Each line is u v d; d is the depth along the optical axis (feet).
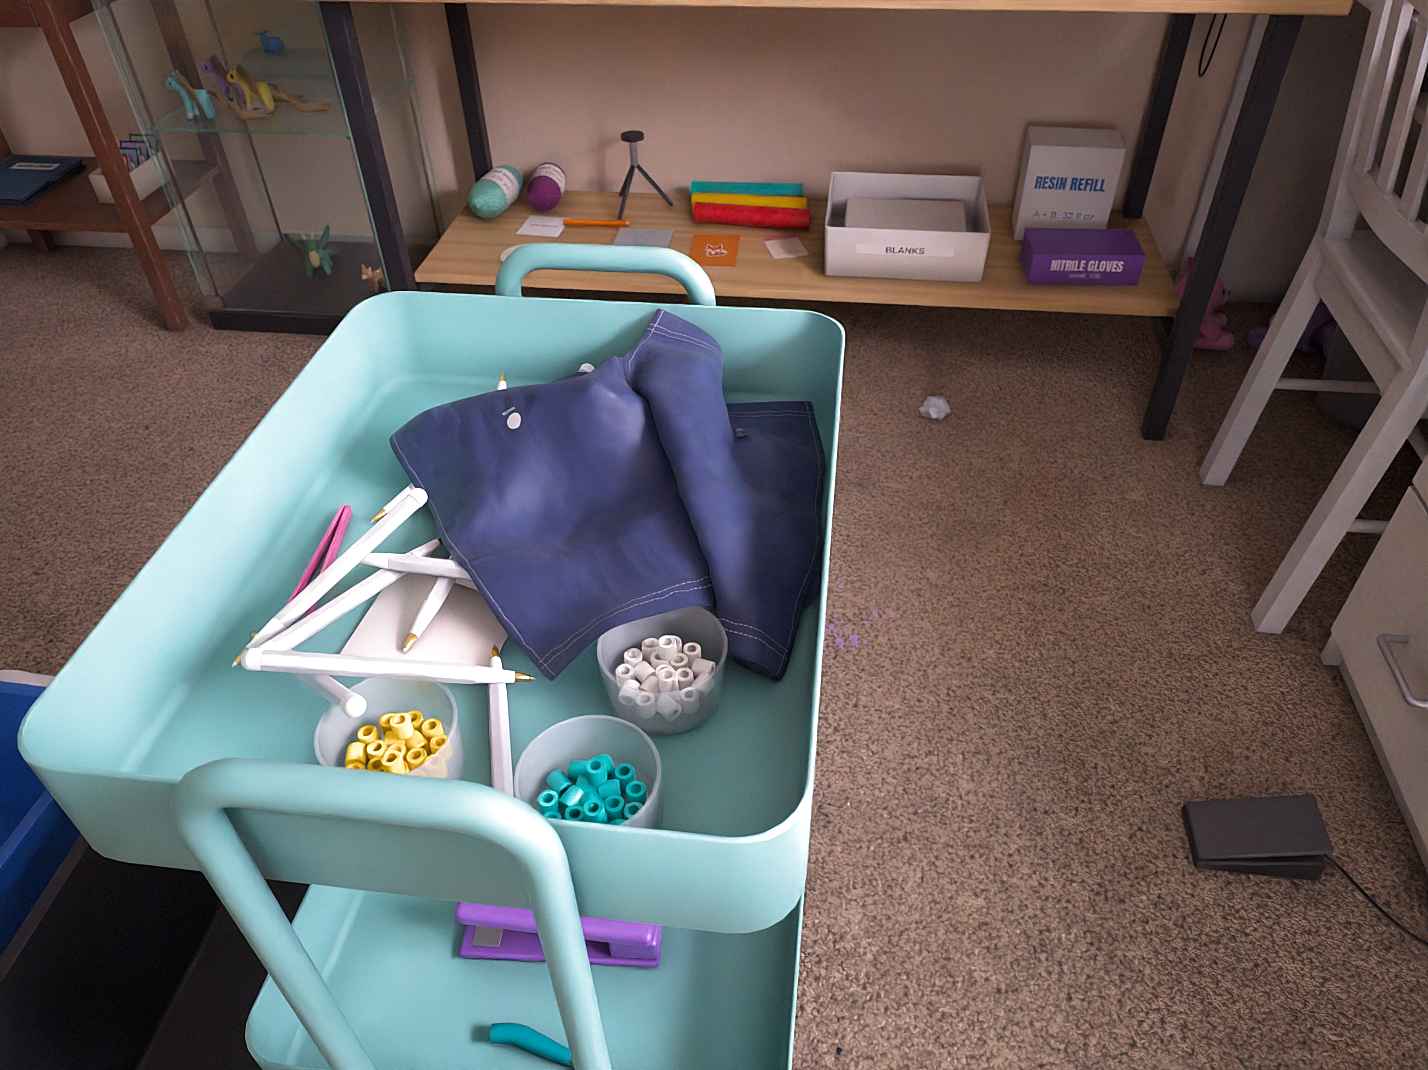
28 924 3.100
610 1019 2.308
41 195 7.250
